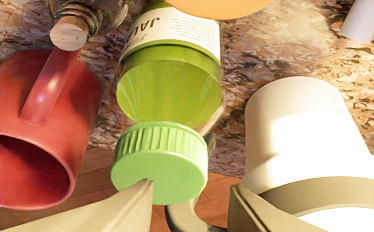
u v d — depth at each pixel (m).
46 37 0.306
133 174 0.179
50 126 0.258
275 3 0.281
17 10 0.291
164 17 0.241
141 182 0.110
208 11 0.125
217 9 0.124
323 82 0.318
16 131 0.242
